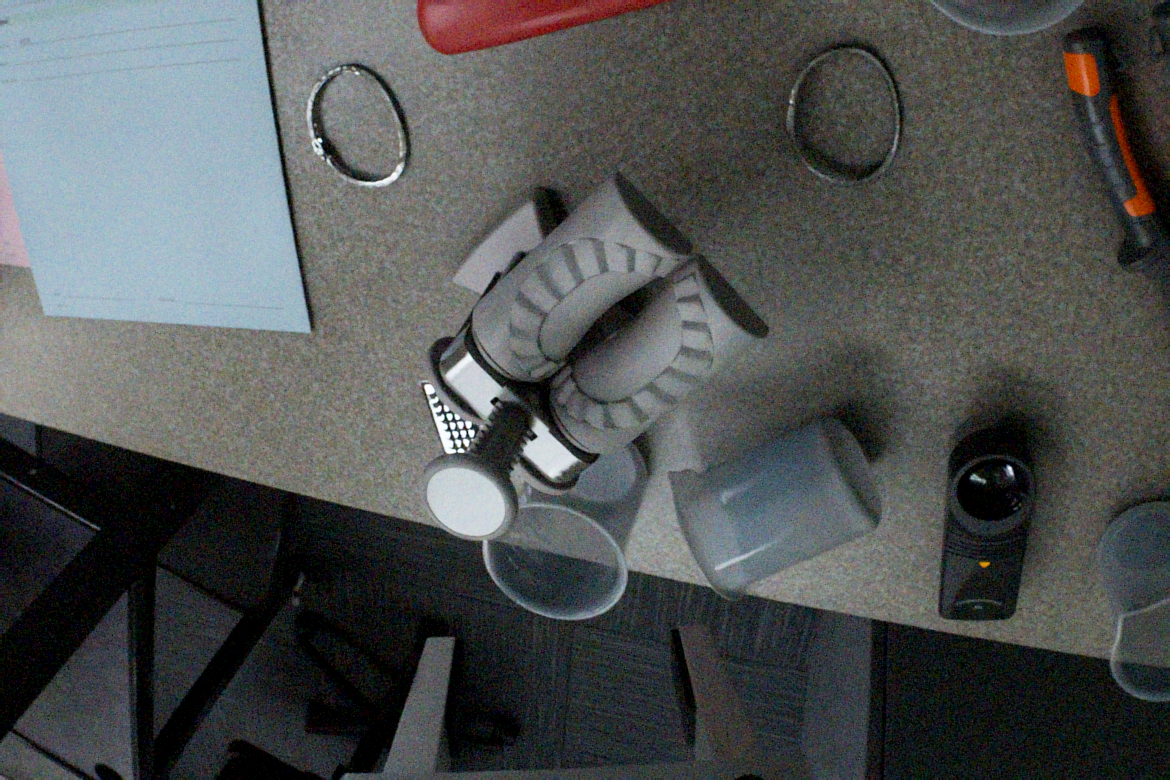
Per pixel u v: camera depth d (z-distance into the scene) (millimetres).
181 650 2299
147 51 496
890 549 553
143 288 578
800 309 493
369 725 2049
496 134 482
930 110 428
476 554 1882
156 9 482
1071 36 375
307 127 503
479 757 2214
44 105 528
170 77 501
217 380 606
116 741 1347
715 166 466
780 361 510
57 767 2442
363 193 515
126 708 1285
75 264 582
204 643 2256
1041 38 399
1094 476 499
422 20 403
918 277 469
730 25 430
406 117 488
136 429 647
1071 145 419
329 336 568
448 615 1988
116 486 1757
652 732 2031
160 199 542
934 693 1038
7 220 580
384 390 578
